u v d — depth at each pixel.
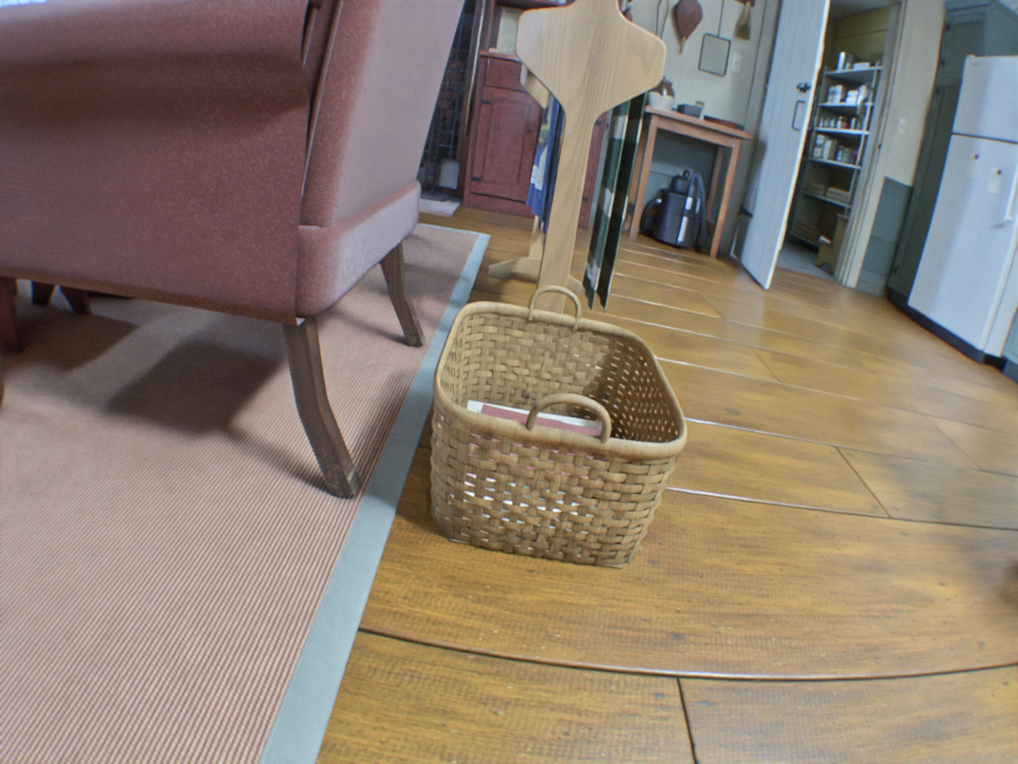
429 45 0.847
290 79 0.536
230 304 0.641
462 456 0.689
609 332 1.043
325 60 0.557
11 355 0.929
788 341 1.943
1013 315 2.275
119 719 0.409
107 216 0.603
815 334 2.130
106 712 0.410
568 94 1.027
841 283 3.640
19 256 0.625
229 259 0.619
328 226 0.662
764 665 0.610
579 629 0.642
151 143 0.573
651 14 3.100
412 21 0.698
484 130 3.101
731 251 3.773
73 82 0.523
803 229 5.398
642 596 0.705
